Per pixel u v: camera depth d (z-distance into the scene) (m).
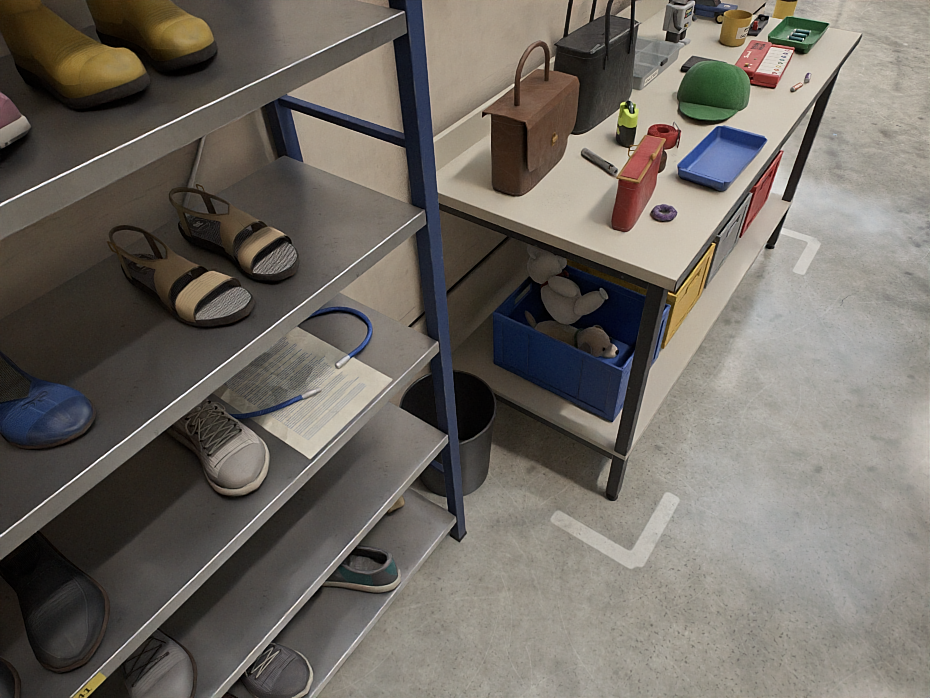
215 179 1.112
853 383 2.157
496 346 1.895
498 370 1.949
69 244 0.950
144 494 1.026
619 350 1.971
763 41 1.967
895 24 4.362
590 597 1.683
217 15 0.837
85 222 0.957
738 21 1.988
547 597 1.688
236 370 0.829
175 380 0.790
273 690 1.366
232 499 1.013
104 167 0.588
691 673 1.543
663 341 1.954
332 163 1.327
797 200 2.927
